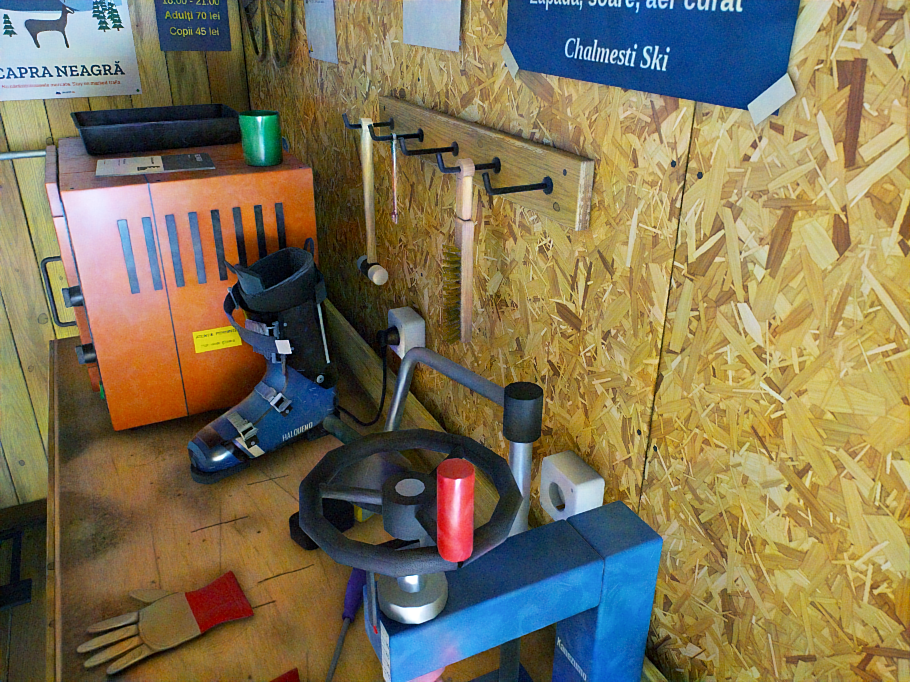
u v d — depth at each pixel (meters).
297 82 1.848
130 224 1.319
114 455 1.418
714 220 0.679
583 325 0.904
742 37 0.610
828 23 0.543
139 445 1.450
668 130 0.711
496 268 1.080
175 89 2.286
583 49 0.798
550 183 0.869
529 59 0.895
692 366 0.742
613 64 0.759
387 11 1.263
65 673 0.965
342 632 1.006
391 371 1.523
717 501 0.746
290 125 1.988
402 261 1.420
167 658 0.987
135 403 1.452
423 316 1.375
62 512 1.262
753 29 0.599
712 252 0.689
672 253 0.739
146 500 1.293
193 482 1.342
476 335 1.183
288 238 1.458
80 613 1.058
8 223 2.227
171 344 1.438
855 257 0.558
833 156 0.559
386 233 1.471
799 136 0.582
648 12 0.701
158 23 2.192
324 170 1.778
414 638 0.524
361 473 0.891
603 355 0.878
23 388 2.433
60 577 1.123
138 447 1.443
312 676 0.963
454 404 1.319
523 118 0.939
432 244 1.275
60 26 2.090
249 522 1.241
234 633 1.026
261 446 1.360
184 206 1.348
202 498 1.299
